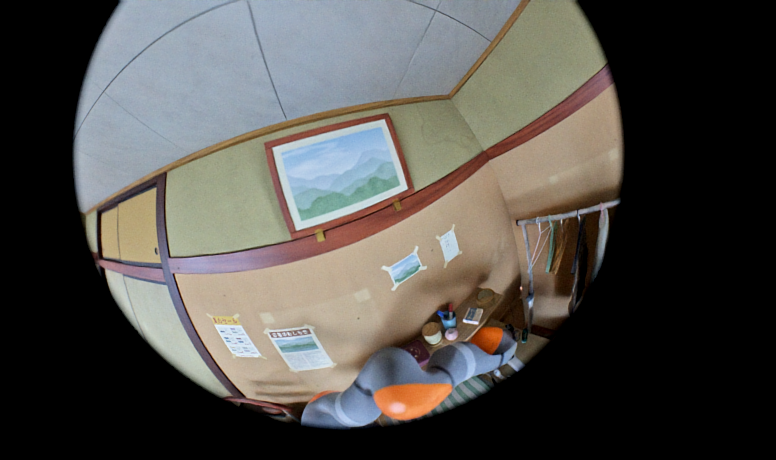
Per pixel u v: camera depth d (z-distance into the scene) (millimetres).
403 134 721
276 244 431
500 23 320
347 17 305
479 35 412
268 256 404
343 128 553
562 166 251
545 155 351
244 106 455
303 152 509
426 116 807
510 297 332
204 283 292
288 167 489
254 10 199
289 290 376
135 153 241
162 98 217
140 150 258
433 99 866
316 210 484
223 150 558
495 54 476
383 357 138
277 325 291
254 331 250
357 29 350
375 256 474
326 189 504
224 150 559
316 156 517
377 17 322
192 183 463
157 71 151
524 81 378
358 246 485
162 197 375
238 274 360
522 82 392
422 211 568
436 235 527
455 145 751
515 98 467
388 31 378
